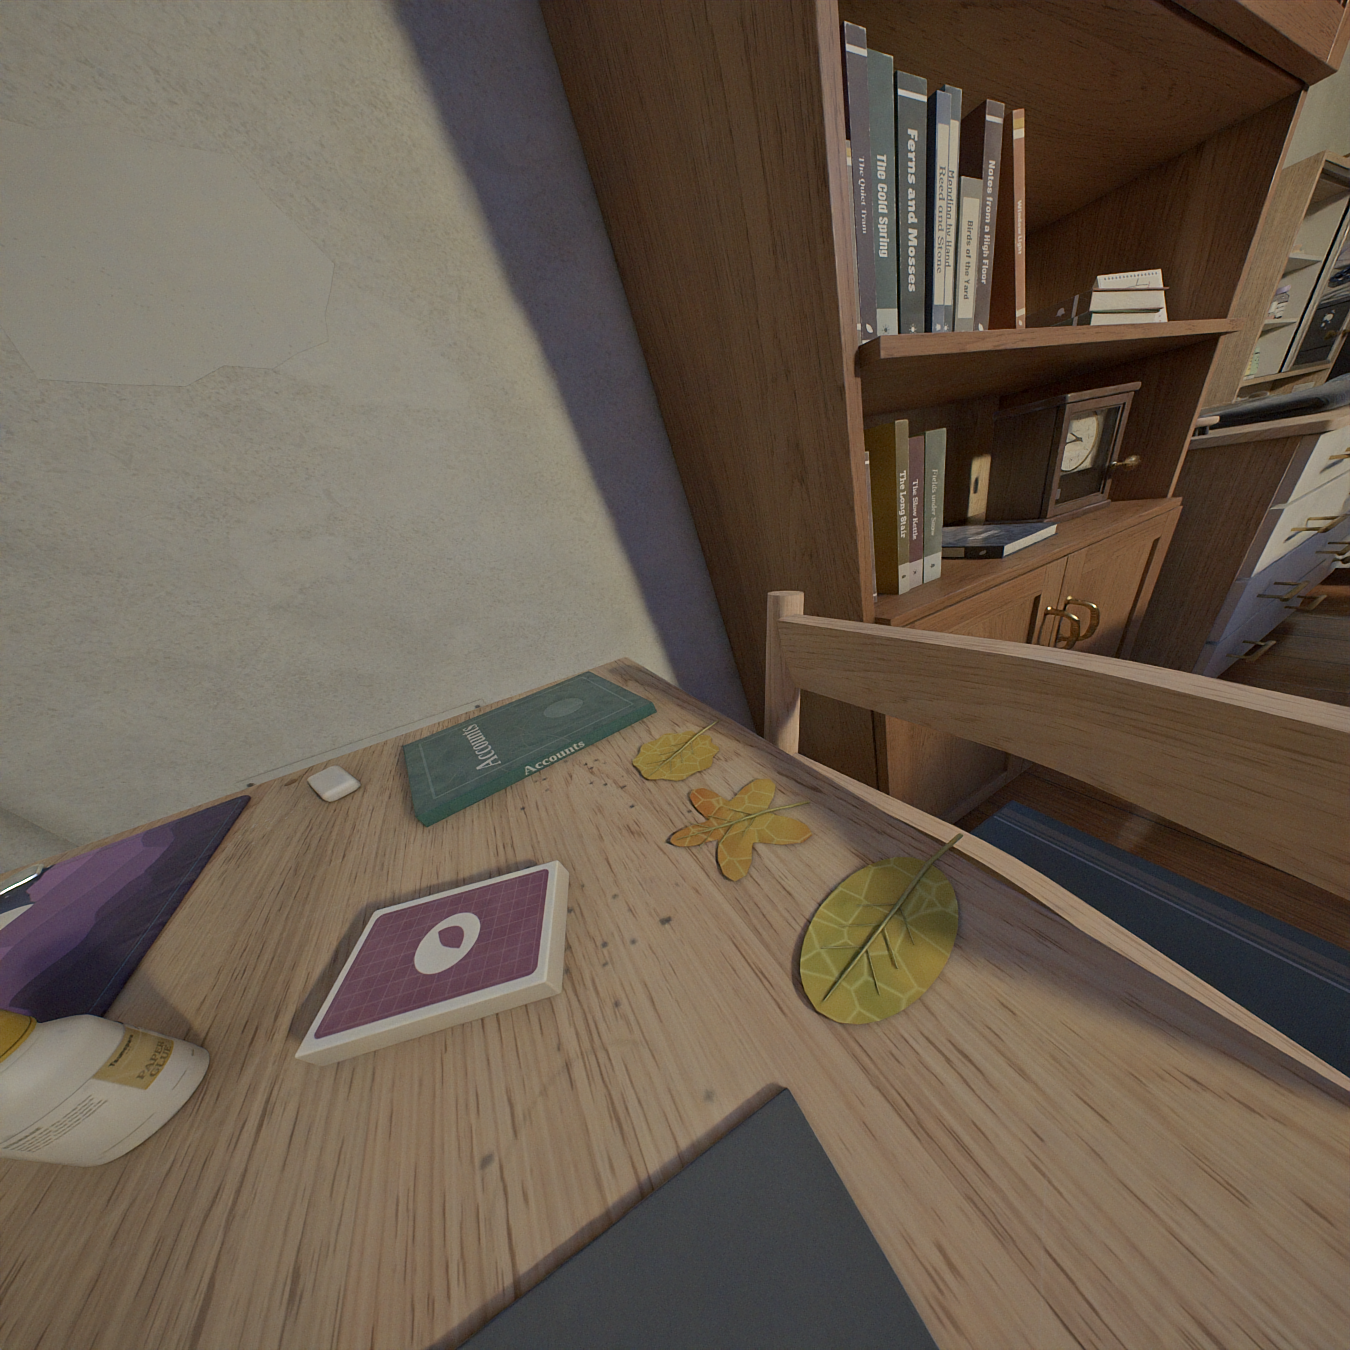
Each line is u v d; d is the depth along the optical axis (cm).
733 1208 9.9
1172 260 63.2
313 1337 9.5
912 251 37.0
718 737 29.4
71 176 31.5
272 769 51.8
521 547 56.1
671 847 20.9
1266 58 44.4
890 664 23.1
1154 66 42.1
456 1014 14.6
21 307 32.4
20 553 36.7
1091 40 37.7
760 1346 8.2
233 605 44.6
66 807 44.2
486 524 53.1
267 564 44.7
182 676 44.7
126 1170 13.0
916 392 56.0
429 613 53.8
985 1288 8.5
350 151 37.2
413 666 55.2
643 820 23.0
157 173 33.1
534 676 63.7
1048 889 20.6
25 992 19.9
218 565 42.9
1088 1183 9.4
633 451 58.4
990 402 87.9
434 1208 11.0
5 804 42.0
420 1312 9.5
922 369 40.9
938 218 36.4
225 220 35.4
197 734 47.1
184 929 22.0
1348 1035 49.4
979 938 14.4
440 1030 15.0
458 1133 12.3
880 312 37.9
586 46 37.2
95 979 19.8
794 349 36.5
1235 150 55.1
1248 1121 9.8
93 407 35.7
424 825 26.4
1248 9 38.2
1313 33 43.9
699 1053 12.9
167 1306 10.3
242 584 44.3
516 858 22.2
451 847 24.0
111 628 41.0
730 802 22.9
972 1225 9.2
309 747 52.9
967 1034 12.1
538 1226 10.3
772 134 29.2
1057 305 51.2
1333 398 71.7
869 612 47.3
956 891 16.1
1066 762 18.4
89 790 44.6
